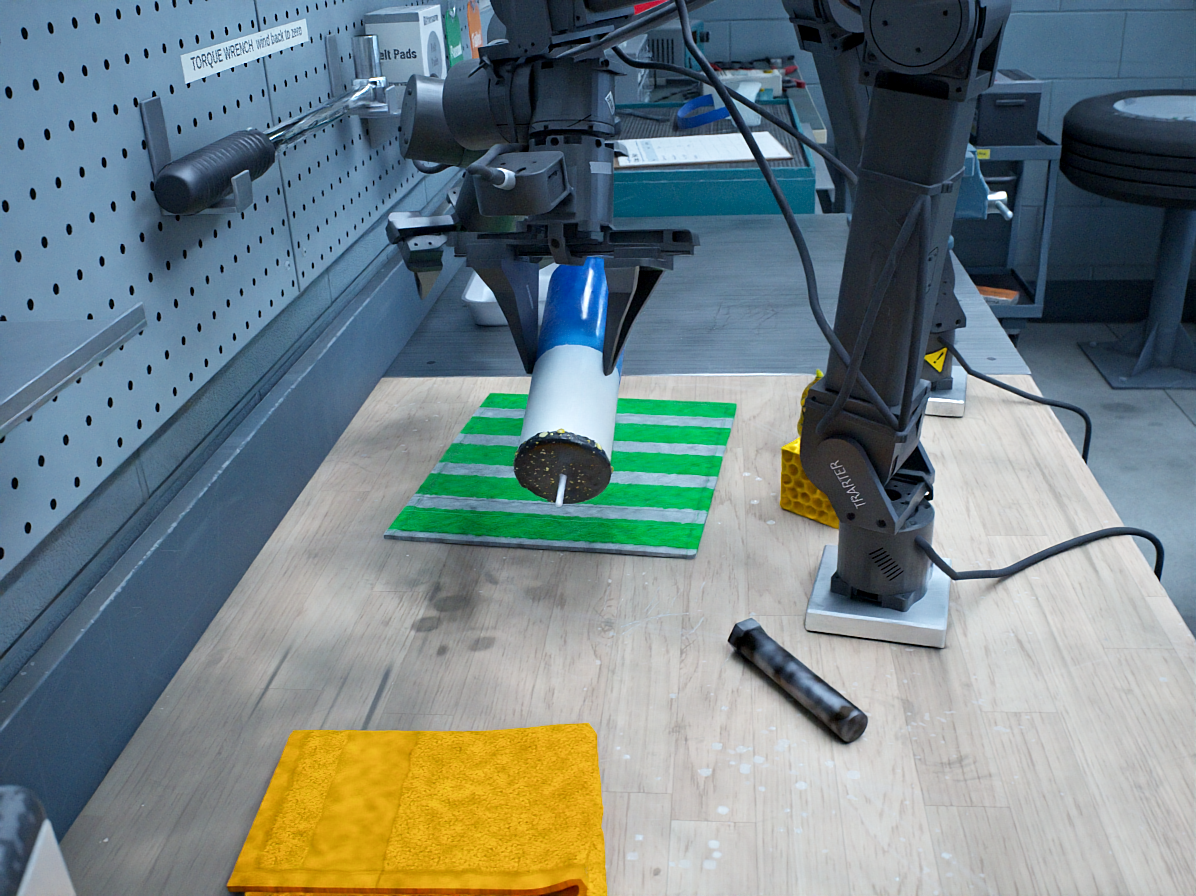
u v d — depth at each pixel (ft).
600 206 2.445
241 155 2.409
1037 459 3.173
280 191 2.981
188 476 2.652
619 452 3.312
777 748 2.152
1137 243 12.127
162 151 2.320
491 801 1.983
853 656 2.399
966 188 5.028
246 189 2.345
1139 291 12.347
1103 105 10.402
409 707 2.317
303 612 2.652
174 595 2.444
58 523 1.974
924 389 2.365
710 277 4.829
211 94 2.566
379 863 1.864
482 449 3.376
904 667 2.356
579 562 2.797
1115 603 2.522
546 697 2.326
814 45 3.037
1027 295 11.615
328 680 2.411
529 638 2.517
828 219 5.597
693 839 1.952
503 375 3.934
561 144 2.406
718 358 3.981
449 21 4.359
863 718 2.145
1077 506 2.923
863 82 2.035
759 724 2.217
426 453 3.399
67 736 2.029
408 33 3.559
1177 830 1.904
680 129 7.067
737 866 1.892
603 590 2.678
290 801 2.006
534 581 2.728
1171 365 11.231
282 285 3.001
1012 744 2.125
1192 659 2.324
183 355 2.443
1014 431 3.342
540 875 1.820
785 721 2.221
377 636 2.551
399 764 2.081
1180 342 11.086
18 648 1.992
